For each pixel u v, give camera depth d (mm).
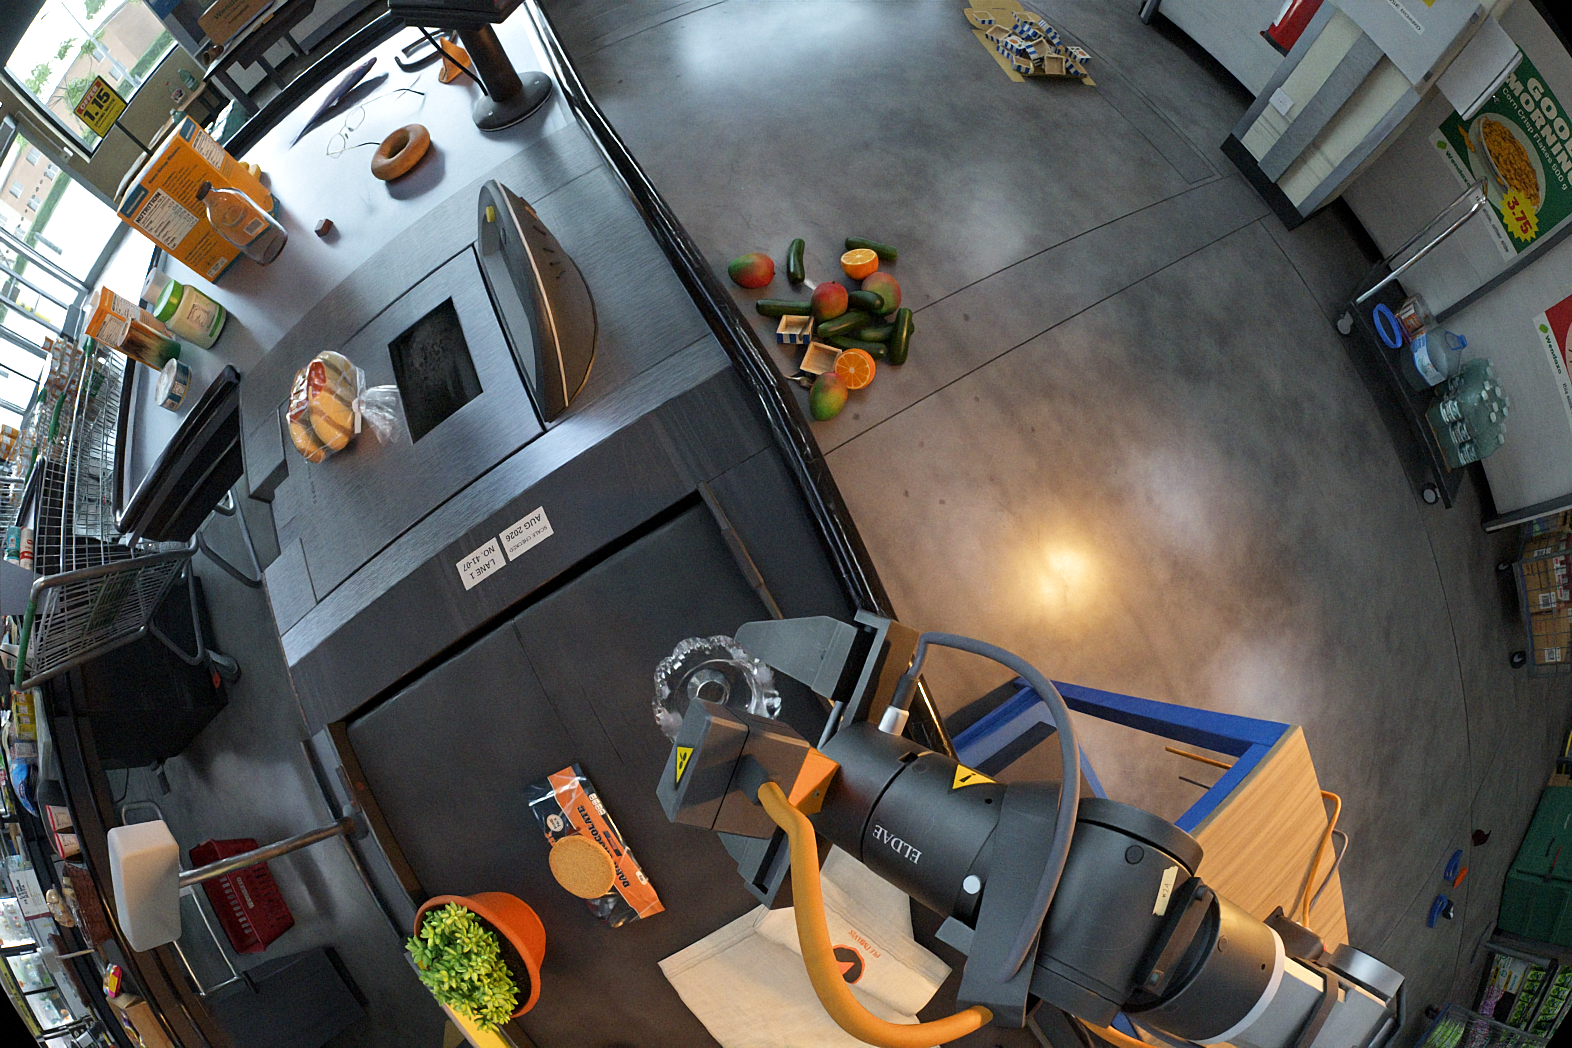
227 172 446
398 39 672
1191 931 126
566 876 409
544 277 399
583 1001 399
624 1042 389
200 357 557
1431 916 912
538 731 446
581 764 441
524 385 503
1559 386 569
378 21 664
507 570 471
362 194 581
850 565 438
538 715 449
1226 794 409
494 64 500
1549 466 730
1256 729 456
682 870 423
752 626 307
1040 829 161
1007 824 168
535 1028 391
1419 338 1091
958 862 169
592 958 408
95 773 547
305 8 1084
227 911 988
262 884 1112
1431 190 892
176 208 402
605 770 440
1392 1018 92
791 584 462
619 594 464
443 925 319
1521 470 920
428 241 541
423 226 546
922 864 178
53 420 607
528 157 555
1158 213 1481
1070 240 1460
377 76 648
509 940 348
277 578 478
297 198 598
